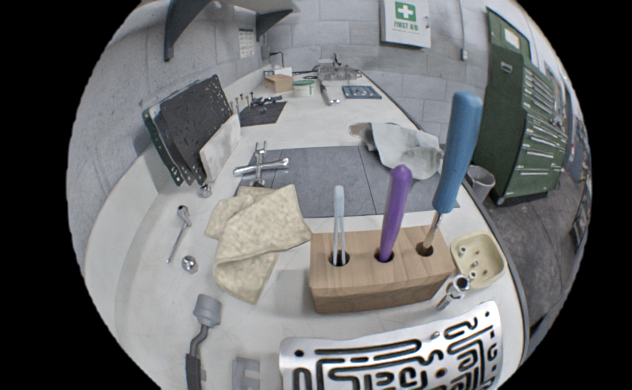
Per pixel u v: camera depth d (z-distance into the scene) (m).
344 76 0.944
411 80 1.511
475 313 0.122
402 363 0.108
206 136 0.406
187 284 0.217
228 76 0.766
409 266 0.177
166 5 0.205
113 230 0.203
